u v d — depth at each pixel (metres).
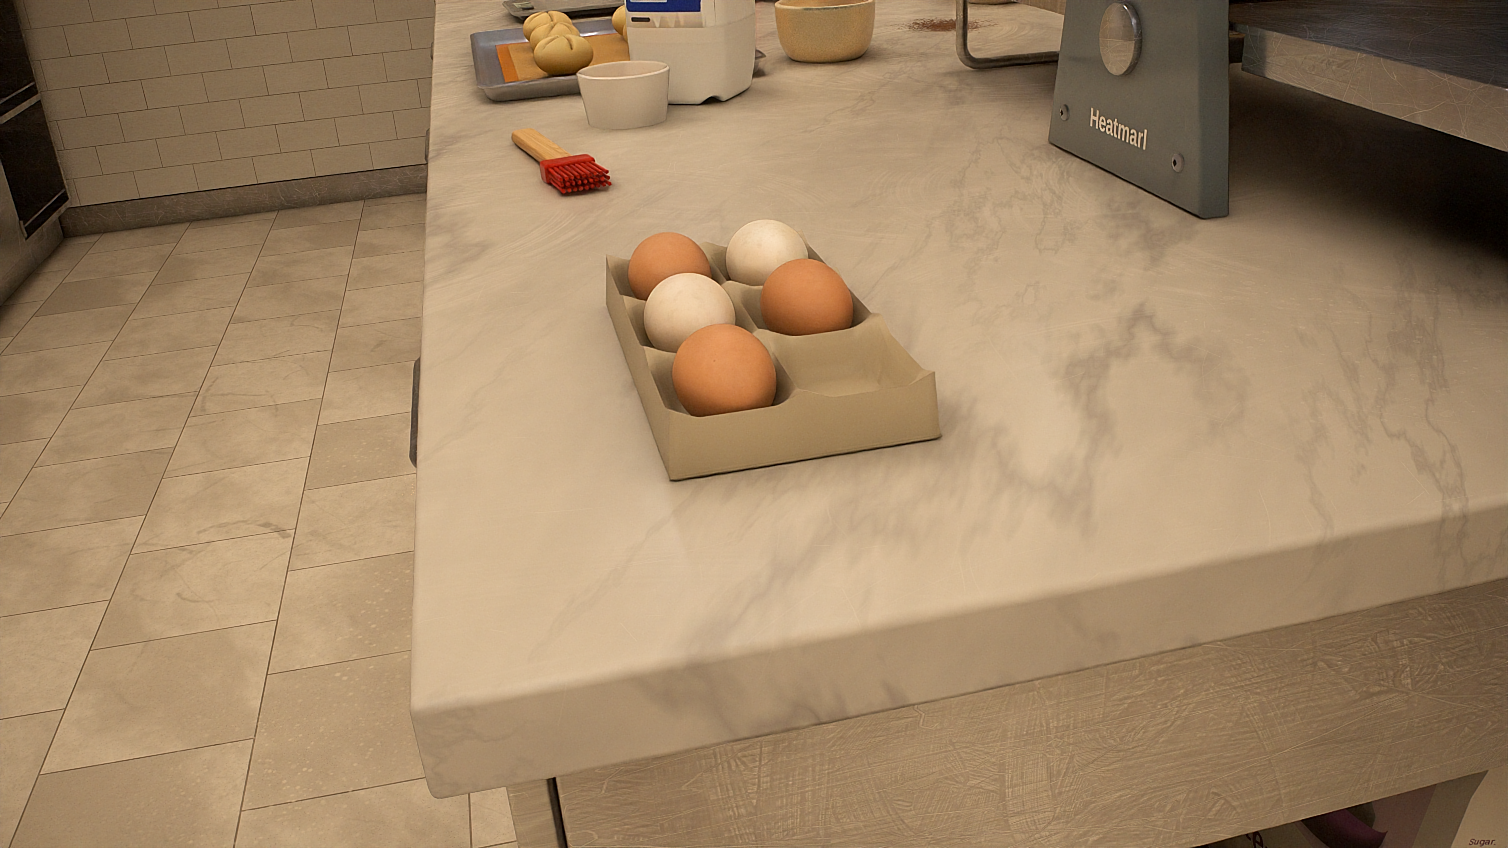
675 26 1.107
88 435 2.641
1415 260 0.670
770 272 0.617
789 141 0.993
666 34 1.114
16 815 1.574
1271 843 0.954
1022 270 0.687
